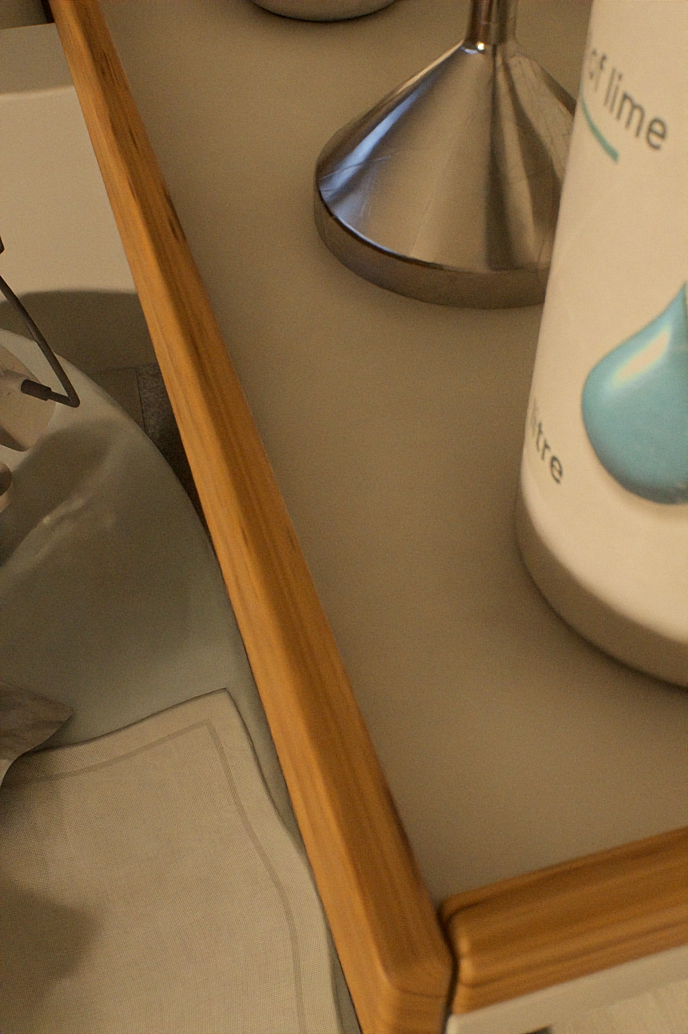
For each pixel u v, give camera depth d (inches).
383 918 7.07
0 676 35.95
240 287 12.90
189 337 10.81
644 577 8.47
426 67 12.86
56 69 47.92
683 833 7.46
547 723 9.11
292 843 32.09
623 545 8.43
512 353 12.14
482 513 10.61
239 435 9.93
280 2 17.00
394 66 16.36
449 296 12.58
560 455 8.63
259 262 13.21
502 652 9.57
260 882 31.42
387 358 12.08
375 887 7.20
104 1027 28.87
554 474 8.81
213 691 35.55
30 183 49.33
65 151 48.79
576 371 8.06
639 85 6.49
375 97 15.77
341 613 9.83
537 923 7.05
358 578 10.09
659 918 7.29
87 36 14.90
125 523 40.25
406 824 8.52
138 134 13.27
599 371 7.79
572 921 7.08
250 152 14.81
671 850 7.37
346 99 15.73
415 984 6.88
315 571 10.14
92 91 14.11
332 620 9.78
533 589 10.01
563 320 8.10
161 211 12.22
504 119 12.27
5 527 40.11
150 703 35.30
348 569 10.16
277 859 31.85
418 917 7.07
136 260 12.92
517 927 7.03
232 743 34.32
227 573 10.47
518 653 9.56
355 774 7.73
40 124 47.65
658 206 6.70
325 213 13.13
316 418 11.46
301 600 8.72
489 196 12.28
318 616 8.64
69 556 39.23
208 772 33.69
